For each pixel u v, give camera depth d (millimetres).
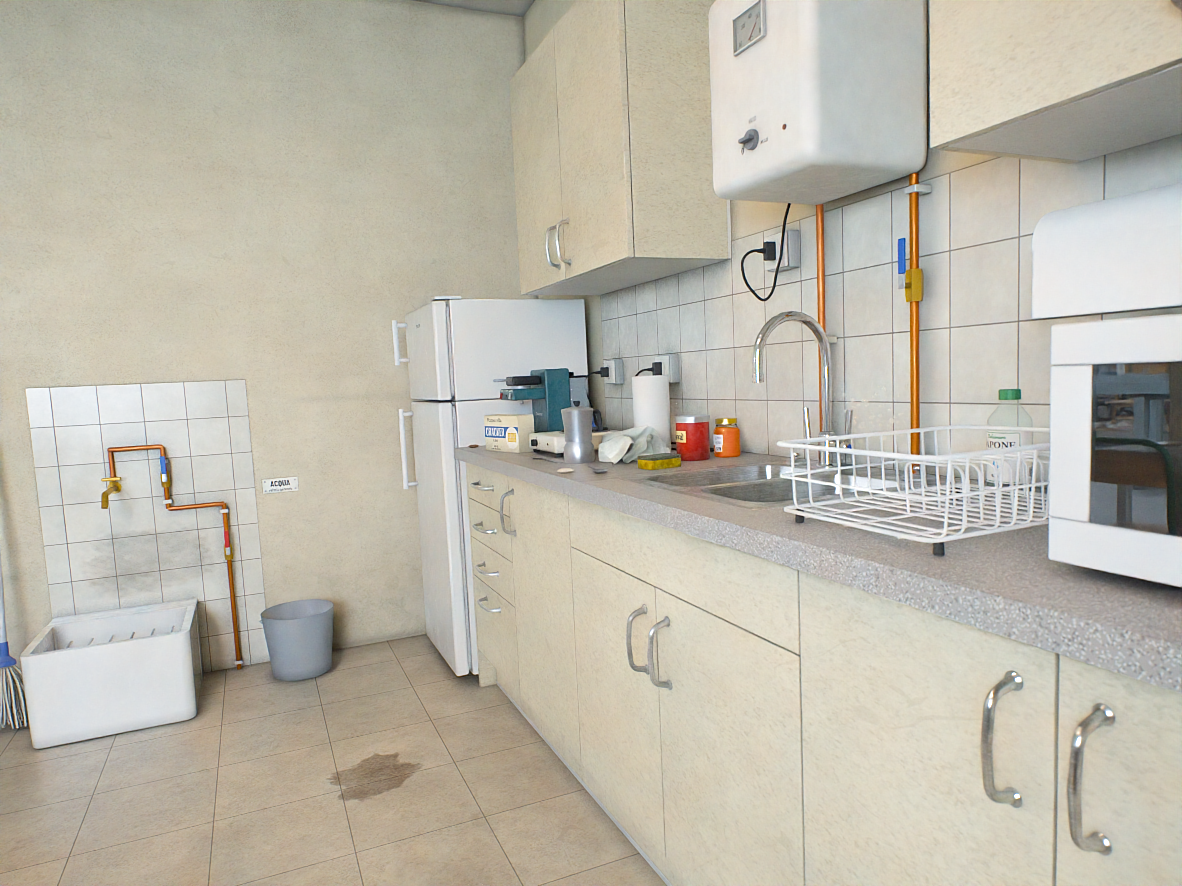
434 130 3420
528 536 2240
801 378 1961
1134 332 742
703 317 2355
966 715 867
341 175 3278
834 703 1070
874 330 1721
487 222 3546
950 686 884
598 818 2013
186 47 3016
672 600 1475
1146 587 775
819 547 1013
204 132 3061
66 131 2879
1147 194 1079
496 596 2605
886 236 1667
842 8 1413
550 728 2199
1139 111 1017
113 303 2978
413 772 2296
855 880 1060
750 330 2142
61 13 2848
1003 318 1426
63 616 2981
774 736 1207
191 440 3116
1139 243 1075
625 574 1658
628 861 1829
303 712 2759
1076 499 808
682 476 1811
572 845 1902
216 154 3084
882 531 986
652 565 1539
